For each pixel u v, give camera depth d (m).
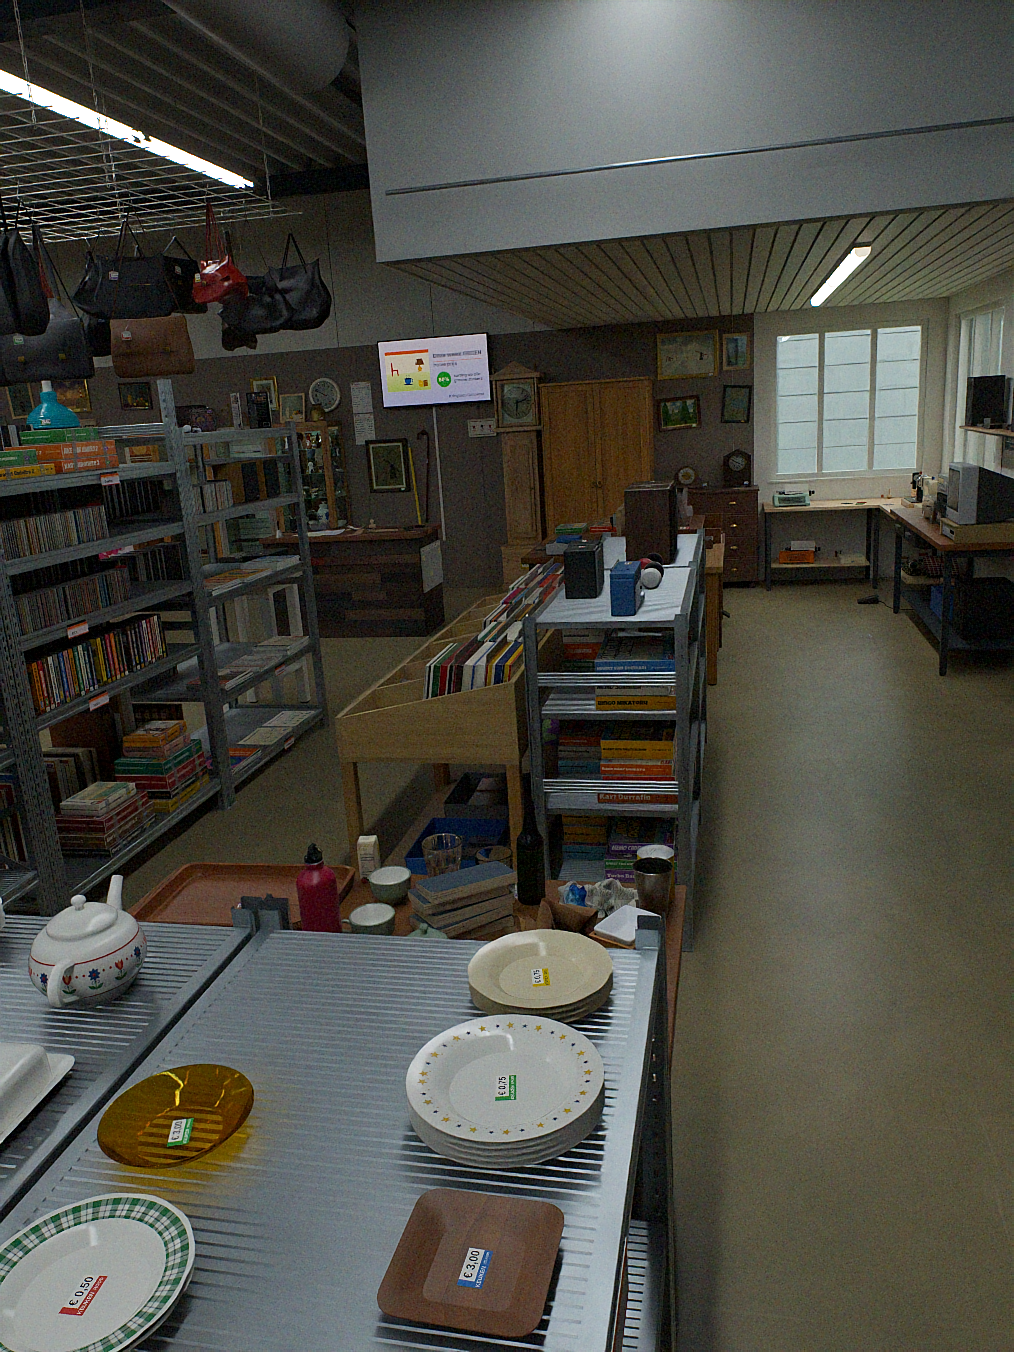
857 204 4.167
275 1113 1.100
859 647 6.999
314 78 4.367
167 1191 0.997
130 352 4.581
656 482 4.348
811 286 7.111
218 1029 1.257
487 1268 0.871
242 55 4.038
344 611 8.327
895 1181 2.292
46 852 3.527
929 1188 2.266
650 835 3.461
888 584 9.137
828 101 4.093
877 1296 2.005
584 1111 0.988
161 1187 1.000
